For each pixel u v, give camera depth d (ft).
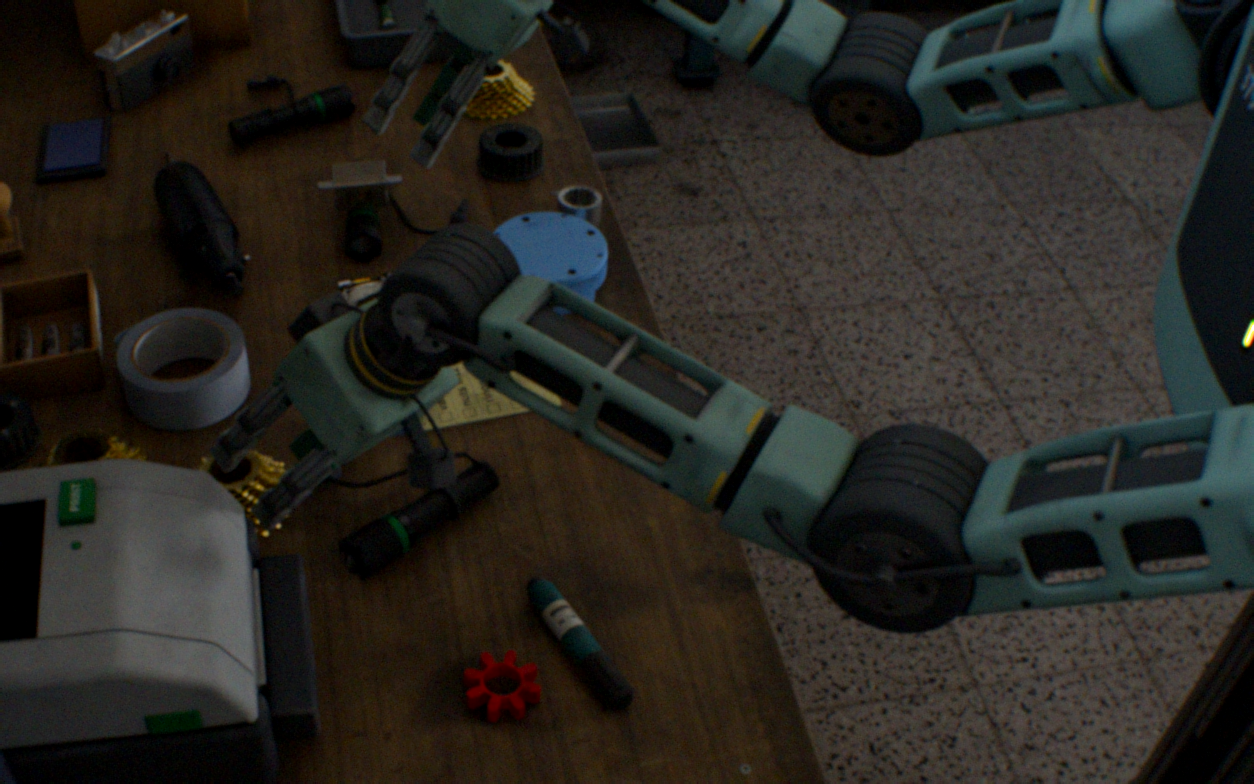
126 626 2.775
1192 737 3.865
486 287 2.759
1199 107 10.478
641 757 3.152
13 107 5.105
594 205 4.311
